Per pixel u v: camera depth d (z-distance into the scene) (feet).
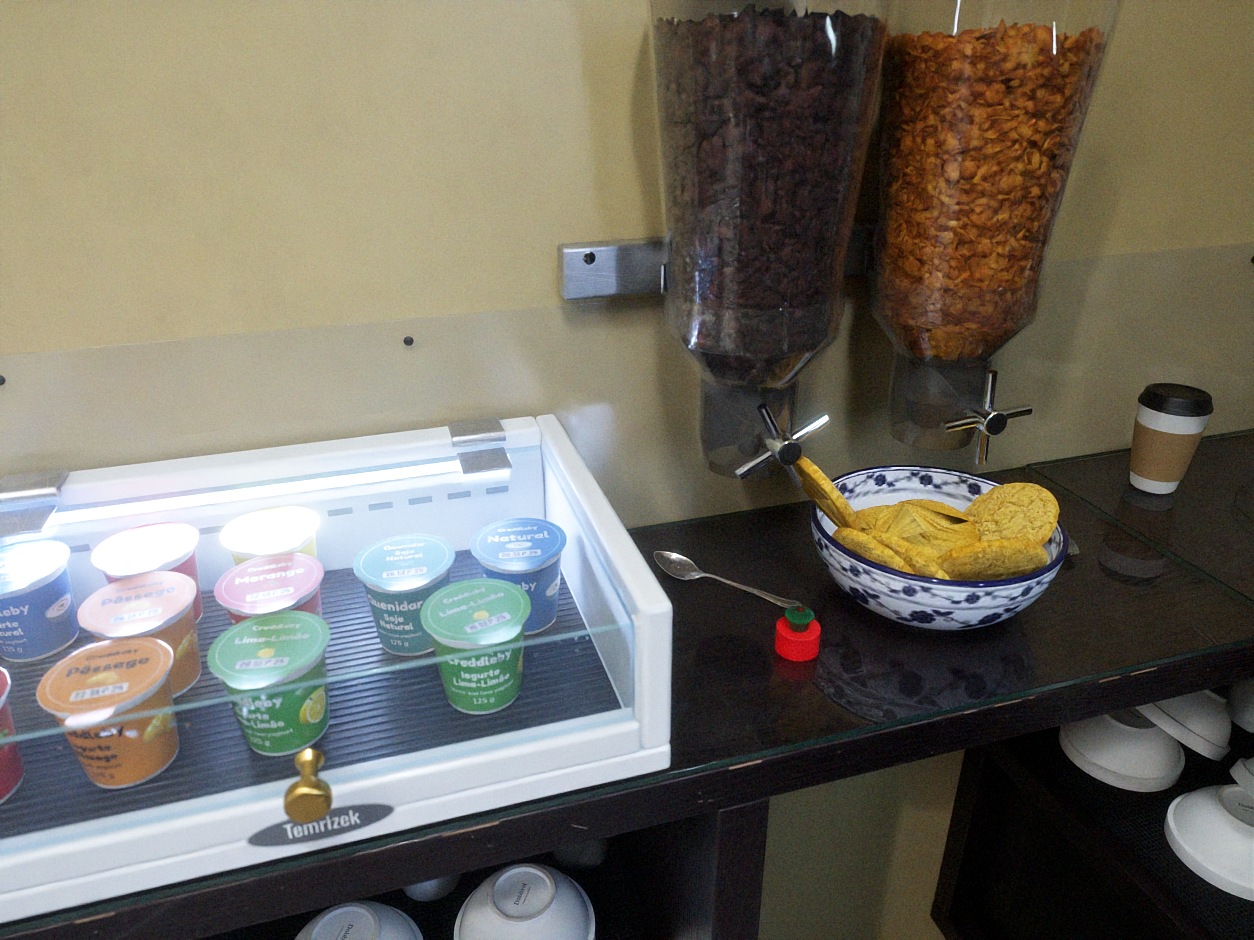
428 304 2.402
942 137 2.121
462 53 2.168
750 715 2.093
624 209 2.445
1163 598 2.506
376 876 1.787
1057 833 3.527
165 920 1.682
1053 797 3.355
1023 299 2.319
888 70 2.215
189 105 2.053
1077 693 2.188
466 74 2.191
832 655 2.293
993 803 3.909
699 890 2.239
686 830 2.280
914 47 2.103
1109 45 2.653
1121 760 3.361
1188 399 2.846
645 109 2.348
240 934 2.867
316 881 1.748
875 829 3.940
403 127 2.200
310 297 2.307
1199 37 2.728
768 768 1.983
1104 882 3.312
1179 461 2.940
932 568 2.157
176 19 1.978
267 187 2.171
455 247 2.359
